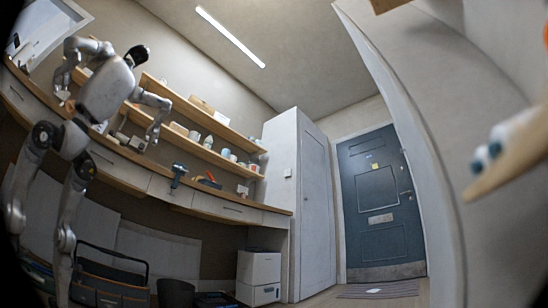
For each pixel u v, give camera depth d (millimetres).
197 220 1260
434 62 319
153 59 1323
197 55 1858
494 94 184
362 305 797
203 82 1834
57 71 235
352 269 1524
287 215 1405
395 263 1278
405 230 1404
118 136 812
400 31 441
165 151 1246
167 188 727
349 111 2714
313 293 1167
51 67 384
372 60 626
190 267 962
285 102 2771
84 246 403
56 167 421
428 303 506
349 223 1866
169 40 1532
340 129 2666
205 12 1471
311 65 2171
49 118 254
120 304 263
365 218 1773
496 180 74
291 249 1279
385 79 517
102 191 700
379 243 1513
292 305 931
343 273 1547
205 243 1220
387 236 1499
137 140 1028
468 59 248
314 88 2506
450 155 228
